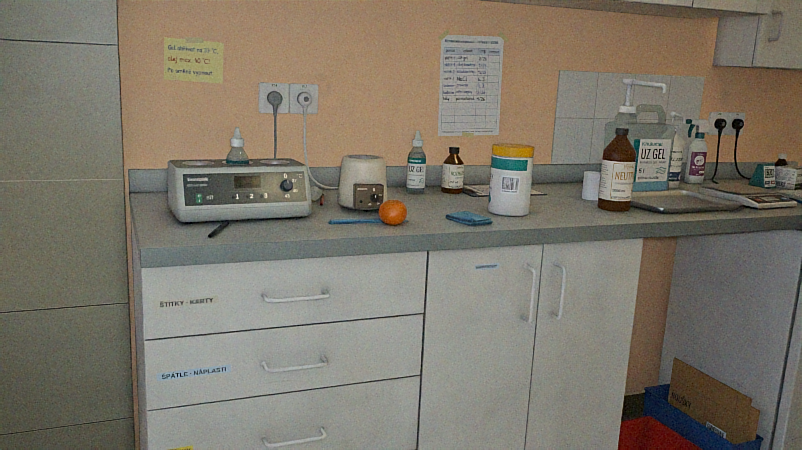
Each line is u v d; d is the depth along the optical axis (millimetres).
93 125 1771
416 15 2068
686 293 2540
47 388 1870
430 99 2143
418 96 2126
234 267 1436
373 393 1622
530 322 1744
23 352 1828
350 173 1746
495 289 1684
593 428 1900
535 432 1828
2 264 1764
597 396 1880
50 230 1788
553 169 2342
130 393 1955
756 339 2271
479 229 1629
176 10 1826
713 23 2477
